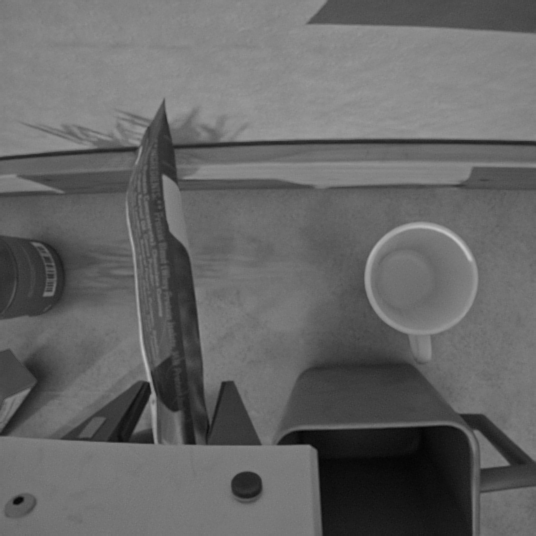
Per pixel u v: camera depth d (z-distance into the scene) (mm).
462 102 273
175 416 143
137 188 147
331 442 446
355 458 437
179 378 141
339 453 443
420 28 191
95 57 223
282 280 463
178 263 143
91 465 89
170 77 250
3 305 408
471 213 437
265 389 462
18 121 316
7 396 437
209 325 473
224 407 148
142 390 162
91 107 294
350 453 442
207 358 473
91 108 296
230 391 158
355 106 290
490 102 270
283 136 359
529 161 336
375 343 447
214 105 294
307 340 458
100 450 93
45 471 87
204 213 478
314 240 460
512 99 262
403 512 322
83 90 265
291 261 463
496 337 429
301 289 460
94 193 499
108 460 90
